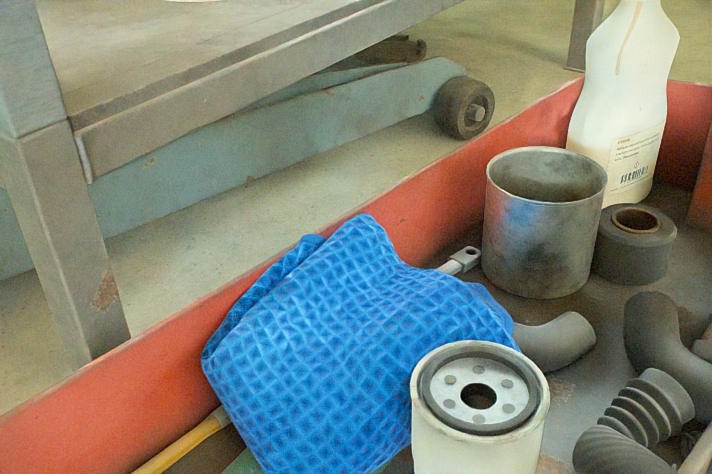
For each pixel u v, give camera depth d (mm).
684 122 616
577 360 468
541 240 492
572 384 450
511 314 509
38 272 524
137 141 515
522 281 516
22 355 701
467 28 1507
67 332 546
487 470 339
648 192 626
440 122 1041
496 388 362
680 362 418
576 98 660
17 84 429
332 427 363
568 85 638
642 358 434
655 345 432
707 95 593
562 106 644
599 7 1213
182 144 802
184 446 408
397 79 982
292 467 362
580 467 356
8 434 333
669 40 540
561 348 442
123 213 790
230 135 840
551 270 505
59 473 365
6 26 413
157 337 380
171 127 537
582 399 439
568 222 483
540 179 557
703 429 401
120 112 501
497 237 514
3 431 330
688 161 629
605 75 544
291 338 385
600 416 427
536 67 1301
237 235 868
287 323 390
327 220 889
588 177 529
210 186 852
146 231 884
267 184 972
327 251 419
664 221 530
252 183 976
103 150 494
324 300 402
